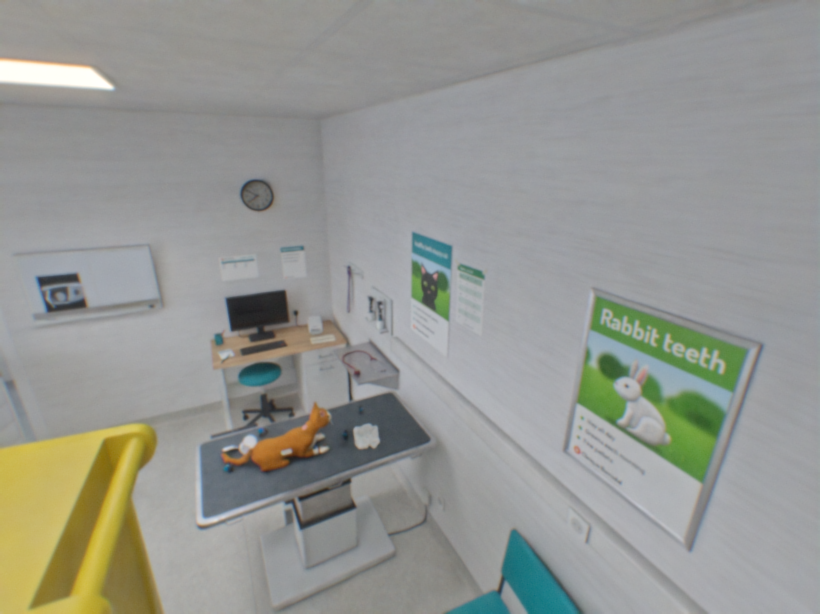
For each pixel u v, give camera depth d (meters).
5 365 4.062
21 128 2.634
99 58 1.317
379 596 2.251
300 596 2.195
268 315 3.647
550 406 1.487
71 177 2.825
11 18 0.928
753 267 0.865
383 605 2.206
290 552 2.412
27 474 1.342
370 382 2.656
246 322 3.575
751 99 0.824
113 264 3.035
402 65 1.367
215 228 3.346
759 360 0.882
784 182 0.798
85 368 3.230
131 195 3.015
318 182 3.613
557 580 1.605
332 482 1.971
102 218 2.978
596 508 1.365
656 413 1.112
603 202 1.162
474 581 2.231
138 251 3.082
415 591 2.279
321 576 2.277
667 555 1.155
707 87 0.889
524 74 1.352
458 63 1.327
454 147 1.773
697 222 0.950
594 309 1.241
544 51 1.162
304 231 3.693
